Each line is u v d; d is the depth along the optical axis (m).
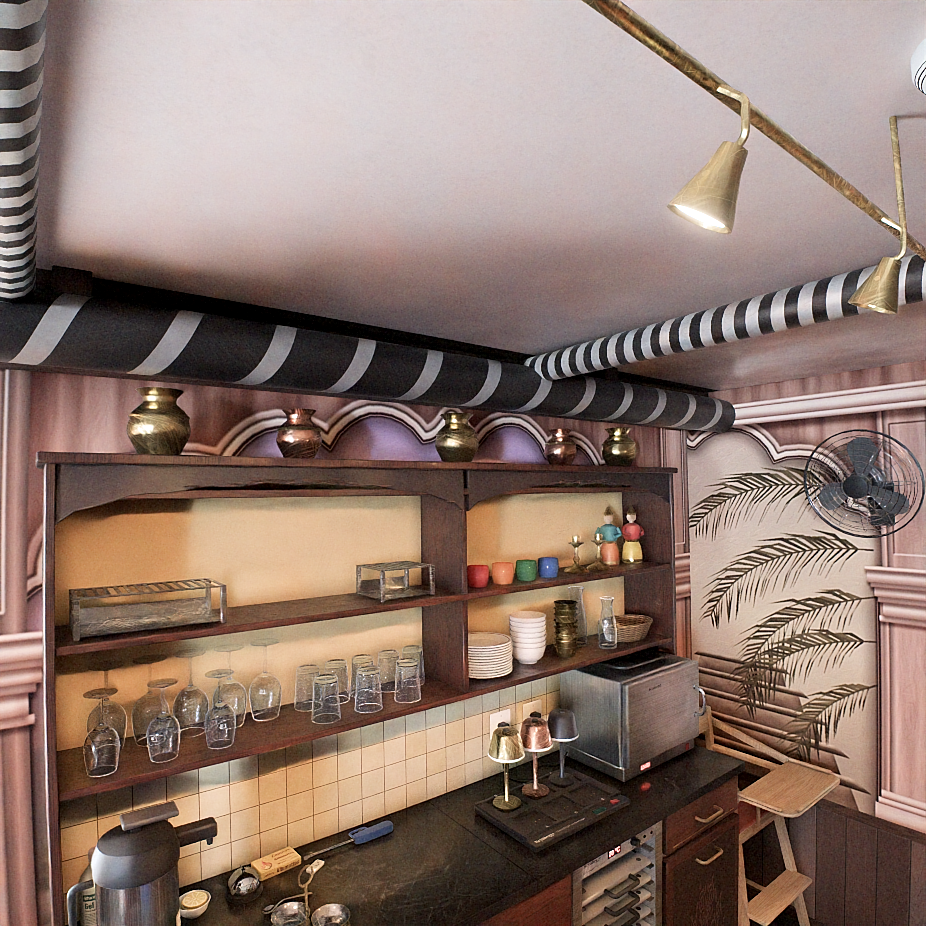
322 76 0.623
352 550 1.714
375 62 0.604
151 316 1.193
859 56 0.587
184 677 1.426
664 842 1.776
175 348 1.215
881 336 1.729
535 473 1.853
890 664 2.115
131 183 0.828
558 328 1.640
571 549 2.262
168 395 1.296
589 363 1.716
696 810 1.869
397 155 0.781
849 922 2.175
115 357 1.162
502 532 2.058
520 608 2.093
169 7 0.520
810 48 0.579
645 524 2.362
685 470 2.808
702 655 2.735
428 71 0.619
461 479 1.679
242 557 1.525
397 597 1.579
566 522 2.252
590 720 2.005
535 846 1.538
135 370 1.210
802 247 1.086
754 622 2.539
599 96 0.663
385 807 1.736
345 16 0.541
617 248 1.096
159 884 1.027
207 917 1.288
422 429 1.921
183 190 0.855
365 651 1.724
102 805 1.302
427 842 1.596
